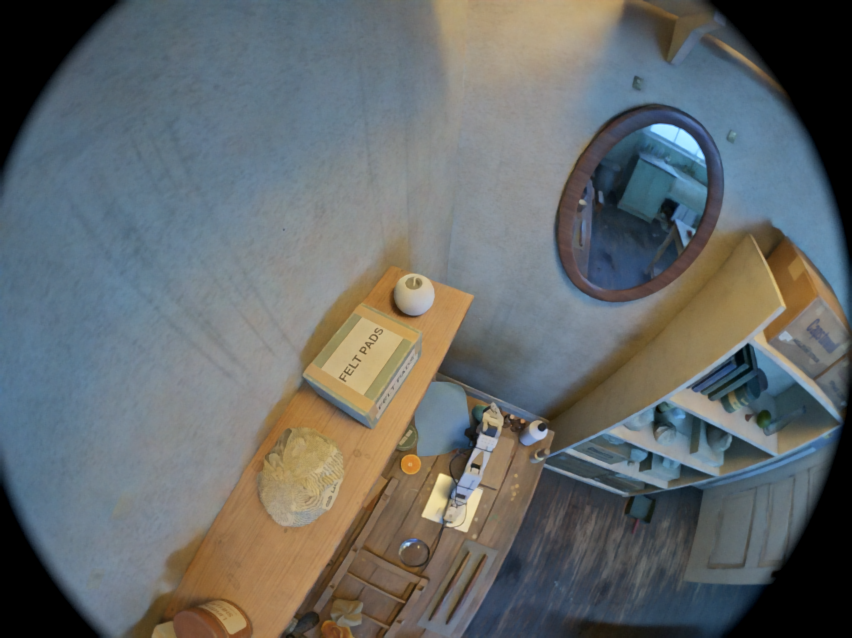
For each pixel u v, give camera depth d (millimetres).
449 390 1155
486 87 556
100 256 135
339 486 403
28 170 51
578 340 1092
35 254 79
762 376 539
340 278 491
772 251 369
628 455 1124
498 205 829
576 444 1203
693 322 622
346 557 781
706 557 953
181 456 273
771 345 343
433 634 635
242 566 315
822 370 231
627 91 390
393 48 315
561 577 1289
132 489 200
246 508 372
